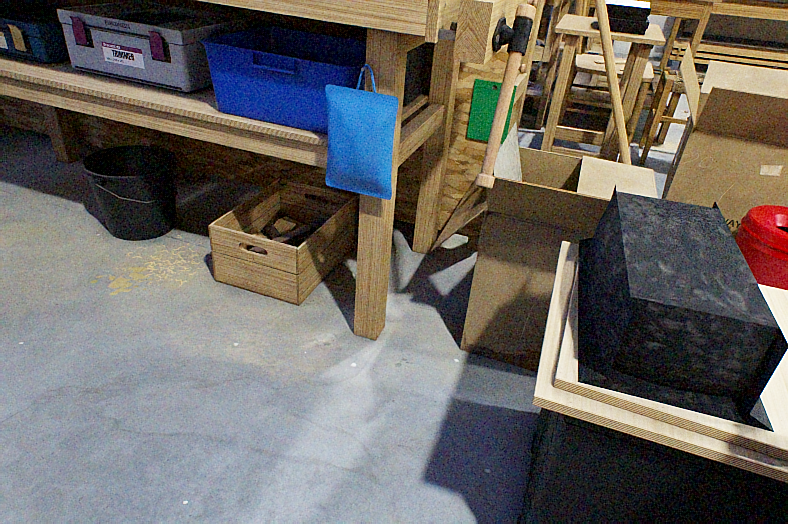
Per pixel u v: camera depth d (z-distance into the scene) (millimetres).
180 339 1483
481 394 1397
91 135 2379
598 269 828
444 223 1986
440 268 1894
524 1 1298
